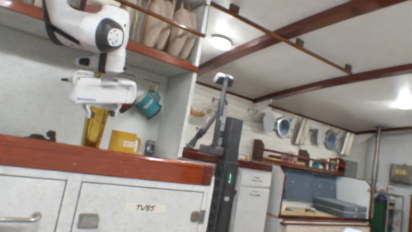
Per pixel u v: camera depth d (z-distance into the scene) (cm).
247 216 334.6
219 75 264.4
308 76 321.3
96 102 85.8
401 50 236.0
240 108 405.2
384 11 187.3
